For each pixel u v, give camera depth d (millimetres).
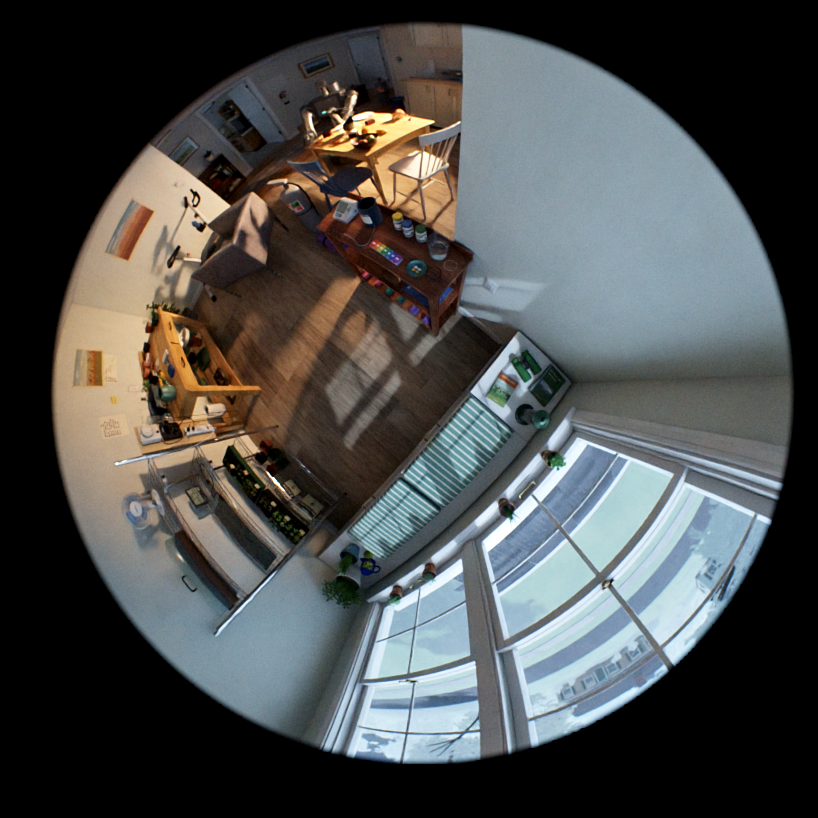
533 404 1170
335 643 707
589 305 594
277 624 605
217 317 1824
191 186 681
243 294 1783
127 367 734
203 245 1439
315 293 1709
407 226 799
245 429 1798
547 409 1164
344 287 1687
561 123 139
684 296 239
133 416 668
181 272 1376
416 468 1177
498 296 1038
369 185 1655
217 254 1029
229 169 1349
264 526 1197
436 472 1169
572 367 1039
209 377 1596
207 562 468
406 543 1244
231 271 1298
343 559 1079
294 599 854
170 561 386
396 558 1252
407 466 1231
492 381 1187
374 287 1549
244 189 1813
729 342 151
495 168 373
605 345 678
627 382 690
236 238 1029
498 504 956
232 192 1792
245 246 1144
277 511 1171
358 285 1677
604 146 127
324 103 675
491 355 1609
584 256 446
